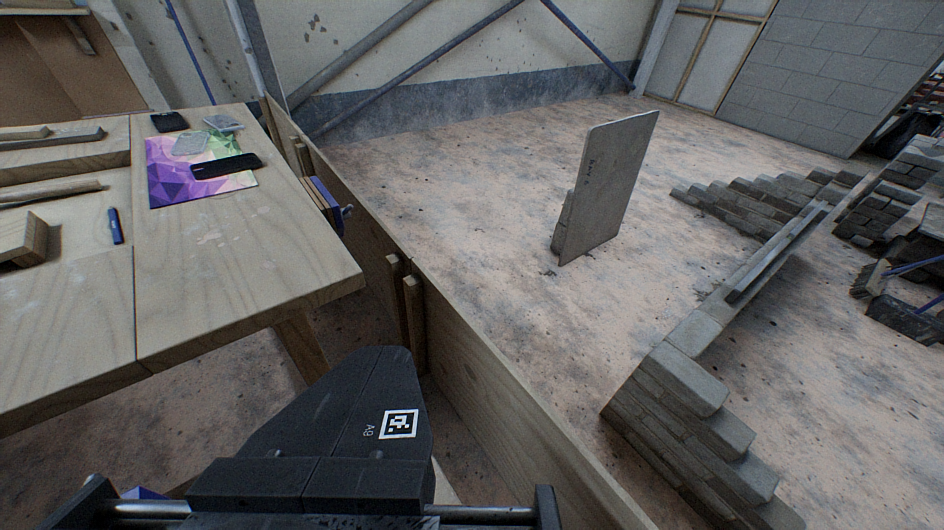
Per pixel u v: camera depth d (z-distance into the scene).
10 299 0.518
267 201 0.768
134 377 0.472
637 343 1.569
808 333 1.694
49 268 0.570
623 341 1.571
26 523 0.943
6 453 1.063
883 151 3.681
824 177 1.944
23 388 0.421
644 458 1.187
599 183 1.714
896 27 3.040
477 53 3.247
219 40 2.102
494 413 0.932
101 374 0.442
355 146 2.952
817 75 3.533
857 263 2.182
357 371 0.153
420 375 1.349
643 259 2.048
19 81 1.731
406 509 0.093
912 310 1.720
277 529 0.076
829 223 2.547
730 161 3.330
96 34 1.694
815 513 1.103
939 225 1.937
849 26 3.248
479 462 1.143
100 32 1.698
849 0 3.191
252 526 0.076
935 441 1.318
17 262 0.612
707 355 1.547
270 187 0.813
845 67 3.362
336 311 1.580
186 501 0.102
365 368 0.155
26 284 0.542
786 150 3.687
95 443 1.102
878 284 1.866
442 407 1.275
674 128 3.972
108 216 0.755
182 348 0.491
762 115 4.004
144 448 1.101
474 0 2.928
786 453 1.241
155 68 2.005
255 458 0.104
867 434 1.319
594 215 1.863
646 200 2.607
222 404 1.224
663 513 1.072
